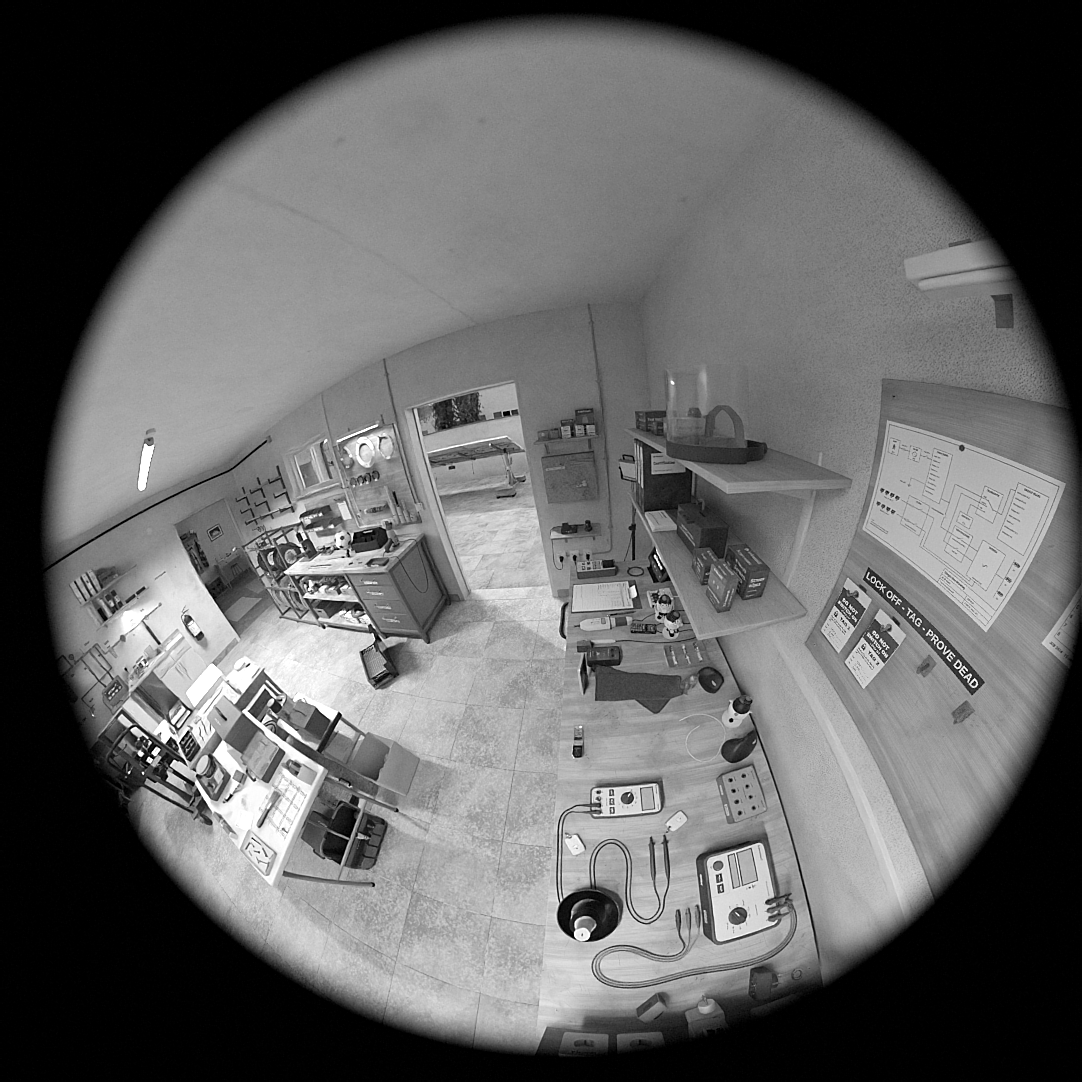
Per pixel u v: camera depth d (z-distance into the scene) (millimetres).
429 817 877
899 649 202
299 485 2321
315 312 632
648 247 739
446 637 2284
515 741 1376
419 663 2000
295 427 1895
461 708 1608
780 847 238
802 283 277
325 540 2554
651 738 659
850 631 320
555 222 567
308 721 825
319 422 1888
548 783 1115
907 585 205
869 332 188
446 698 1684
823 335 296
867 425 268
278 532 2573
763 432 619
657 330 1281
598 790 511
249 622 2437
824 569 435
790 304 343
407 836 739
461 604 2721
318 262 369
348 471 2116
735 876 202
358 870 449
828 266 191
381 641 2043
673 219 514
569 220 560
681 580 685
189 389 393
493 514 5114
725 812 387
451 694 1718
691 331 888
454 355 1672
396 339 1367
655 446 743
